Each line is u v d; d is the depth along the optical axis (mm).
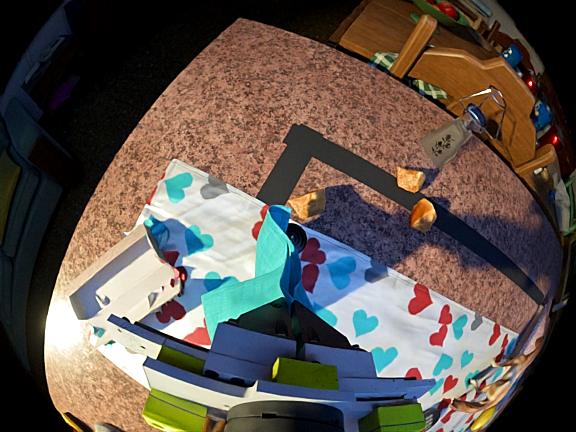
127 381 255
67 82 1066
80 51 884
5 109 612
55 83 1115
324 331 150
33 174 741
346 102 387
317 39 1497
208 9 1537
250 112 367
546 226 383
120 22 1036
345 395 89
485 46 658
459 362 294
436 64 392
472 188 373
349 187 350
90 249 298
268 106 372
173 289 281
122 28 1094
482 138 483
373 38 537
